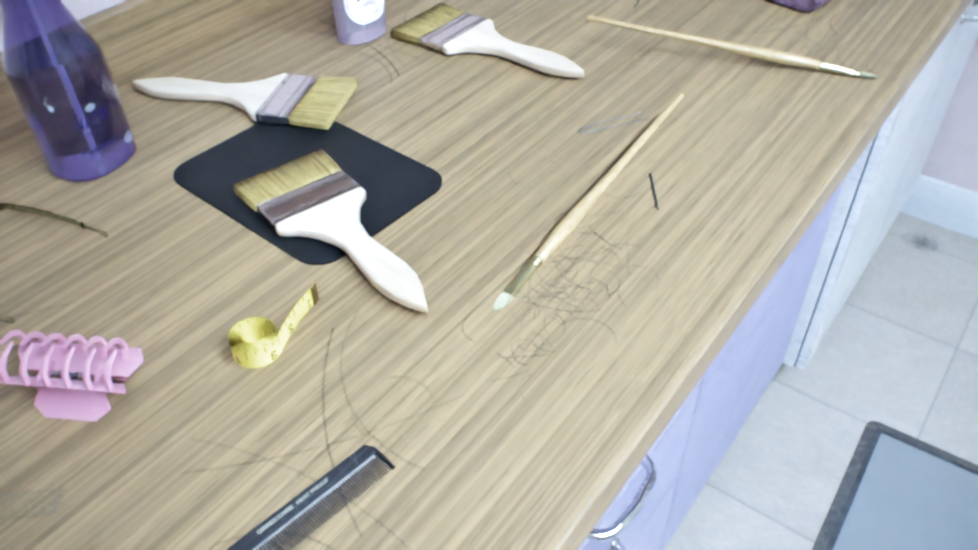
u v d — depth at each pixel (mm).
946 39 1302
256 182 668
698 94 787
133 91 805
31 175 701
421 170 695
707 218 646
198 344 553
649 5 934
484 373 531
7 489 471
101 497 466
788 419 1592
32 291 594
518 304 577
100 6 804
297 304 559
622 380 525
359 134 738
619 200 665
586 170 697
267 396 519
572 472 474
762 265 605
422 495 464
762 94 786
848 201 1307
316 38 884
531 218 649
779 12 917
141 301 585
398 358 541
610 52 852
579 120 755
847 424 1582
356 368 535
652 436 515
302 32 895
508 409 509
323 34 891
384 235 636
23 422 506
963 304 1820
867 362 1698
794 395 1636
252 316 572
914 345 1731
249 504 461
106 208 666
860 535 1400
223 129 752
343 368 535
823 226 1300
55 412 509
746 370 1245
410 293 564
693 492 1301
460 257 615
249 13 928
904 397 1629
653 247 621
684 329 557
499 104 778
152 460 484
